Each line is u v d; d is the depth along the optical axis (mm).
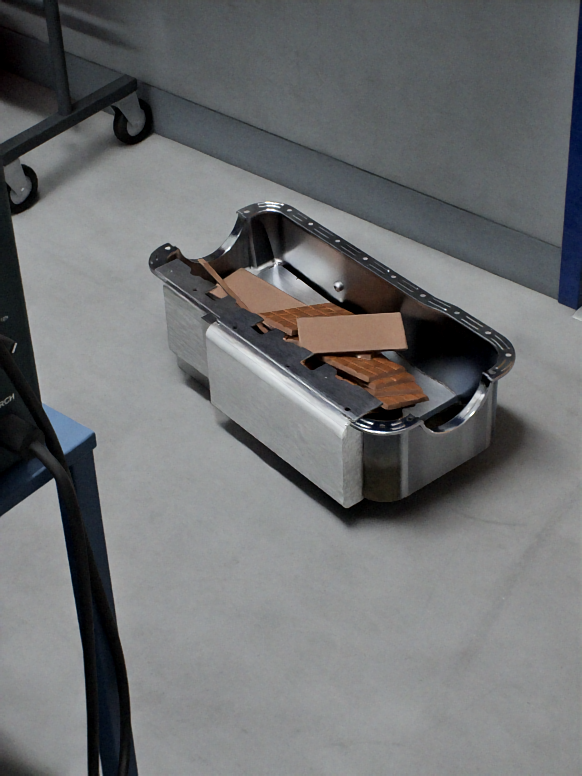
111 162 3232
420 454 2389
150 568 2386
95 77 3344
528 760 2103
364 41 2837
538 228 2795
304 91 2990
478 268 2920
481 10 2644
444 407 2558
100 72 3326
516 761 2103
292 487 2505
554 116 2656
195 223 3060
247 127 3127
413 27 2752
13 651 2274
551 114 2658
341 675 2221
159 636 2285
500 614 2294
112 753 1914
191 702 2194
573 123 2623
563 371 2694
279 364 2419
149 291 2902
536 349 2740
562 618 2285
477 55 2695
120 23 3222
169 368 2736
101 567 1751
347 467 2361
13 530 2455
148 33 3184
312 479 2437
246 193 3131
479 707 2171
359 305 2661
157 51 3193
